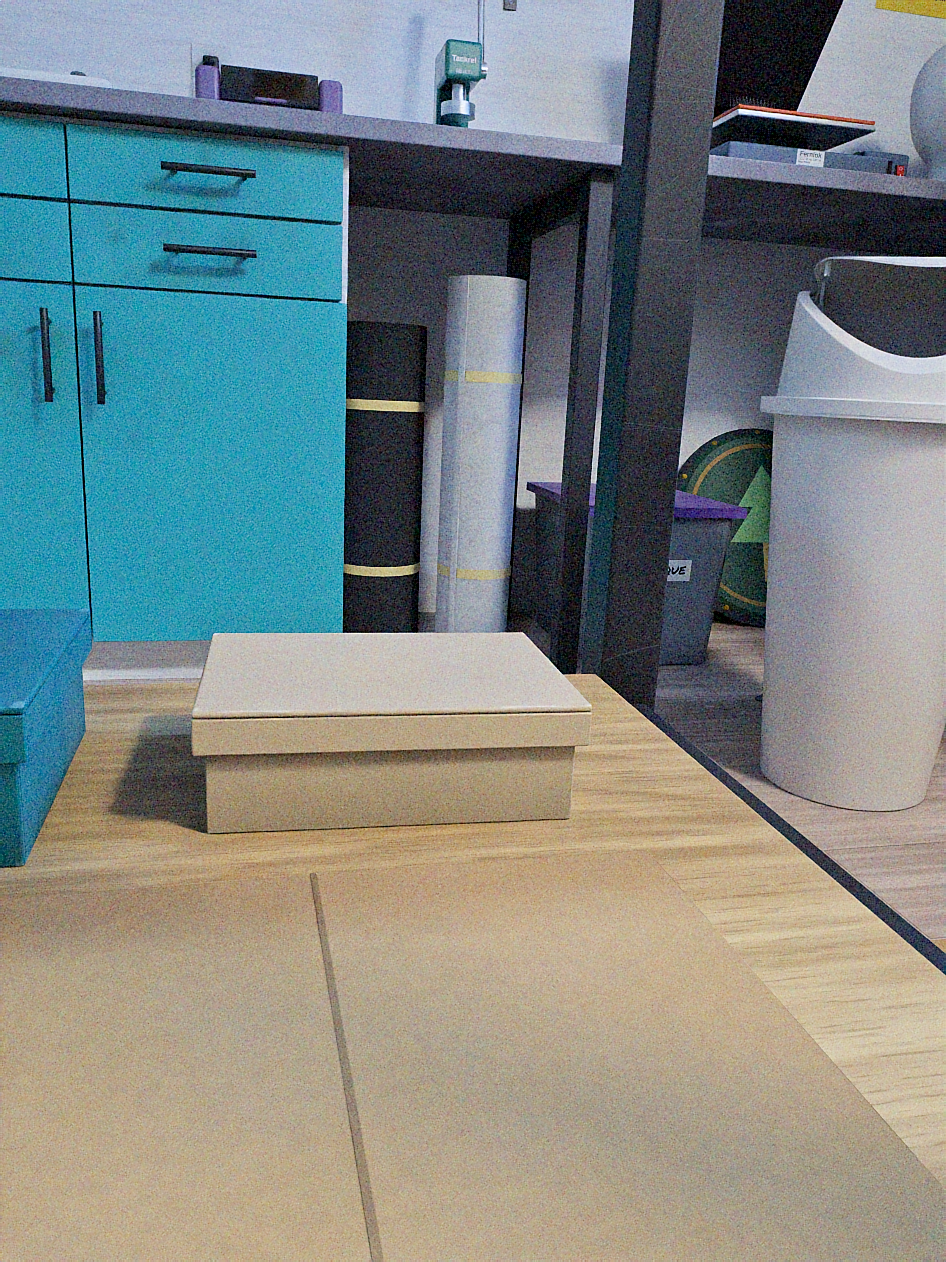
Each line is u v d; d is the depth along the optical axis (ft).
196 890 0.996
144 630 4.927
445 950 0.912
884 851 3.604
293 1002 0.825
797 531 3.826
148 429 4.687
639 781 1.482
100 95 4.203
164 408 4.679
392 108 6.159
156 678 5.214
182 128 4.450
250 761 1.229
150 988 0.834
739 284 6.962
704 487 7.024
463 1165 0.661
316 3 5.915
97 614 4.855
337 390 4.839
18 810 1.123
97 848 1.194
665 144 1.766
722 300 6.964
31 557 4.717
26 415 4.552
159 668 5.203
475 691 1.318
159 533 4.823
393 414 5.818
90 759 1.465
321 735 1.222
